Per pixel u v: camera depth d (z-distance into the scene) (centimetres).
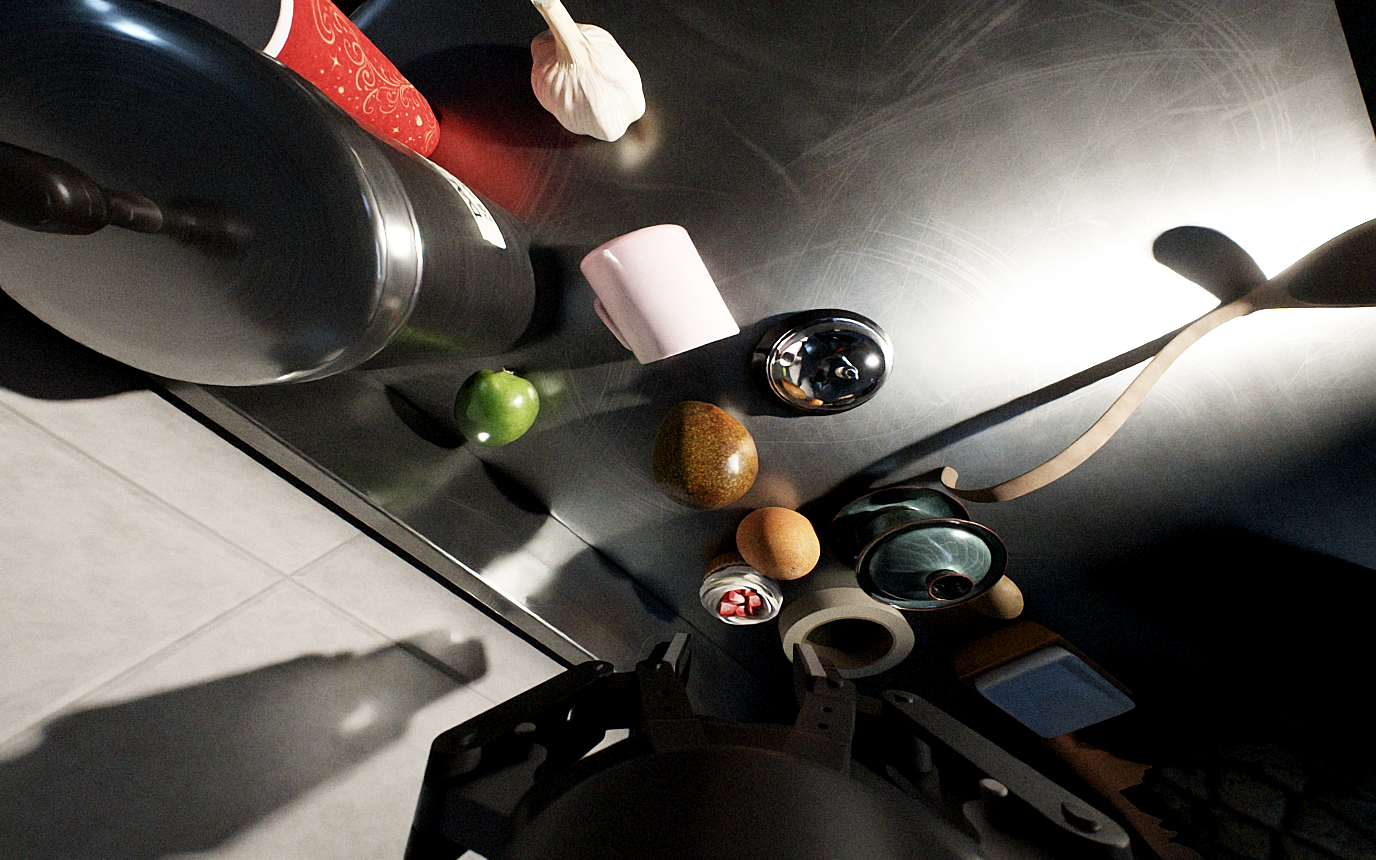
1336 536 32.8
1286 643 30.7
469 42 22.1
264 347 12.8
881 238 25.3
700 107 23.0
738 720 32.9
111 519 15.9
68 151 10.8
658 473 25.0
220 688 14.9
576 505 33.2
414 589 23.0
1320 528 32.5
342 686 17.6
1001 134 23.2
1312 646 29.5
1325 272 23.8
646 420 30.2
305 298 12.2
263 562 18.6
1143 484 31.4
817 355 23.2
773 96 22.7
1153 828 48.7
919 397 29.1
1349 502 31.6
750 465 24.8
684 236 21.3
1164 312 26.6
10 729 11.5
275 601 18.0
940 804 9.5
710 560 35.0
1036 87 22.3
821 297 26.7
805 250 25.6
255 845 13.1
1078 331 27.2
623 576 35.0
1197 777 37.4
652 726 8.7
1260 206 24.2
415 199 13.3
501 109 23.2
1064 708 36.1
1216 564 34.0
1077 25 21.3
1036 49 21.7
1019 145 23.3
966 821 8.0
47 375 17.5
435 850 7.8
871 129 23.2
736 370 28.6
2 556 13.4
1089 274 25.8
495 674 23.1
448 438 30.5
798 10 21.3
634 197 24.7
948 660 38.9
